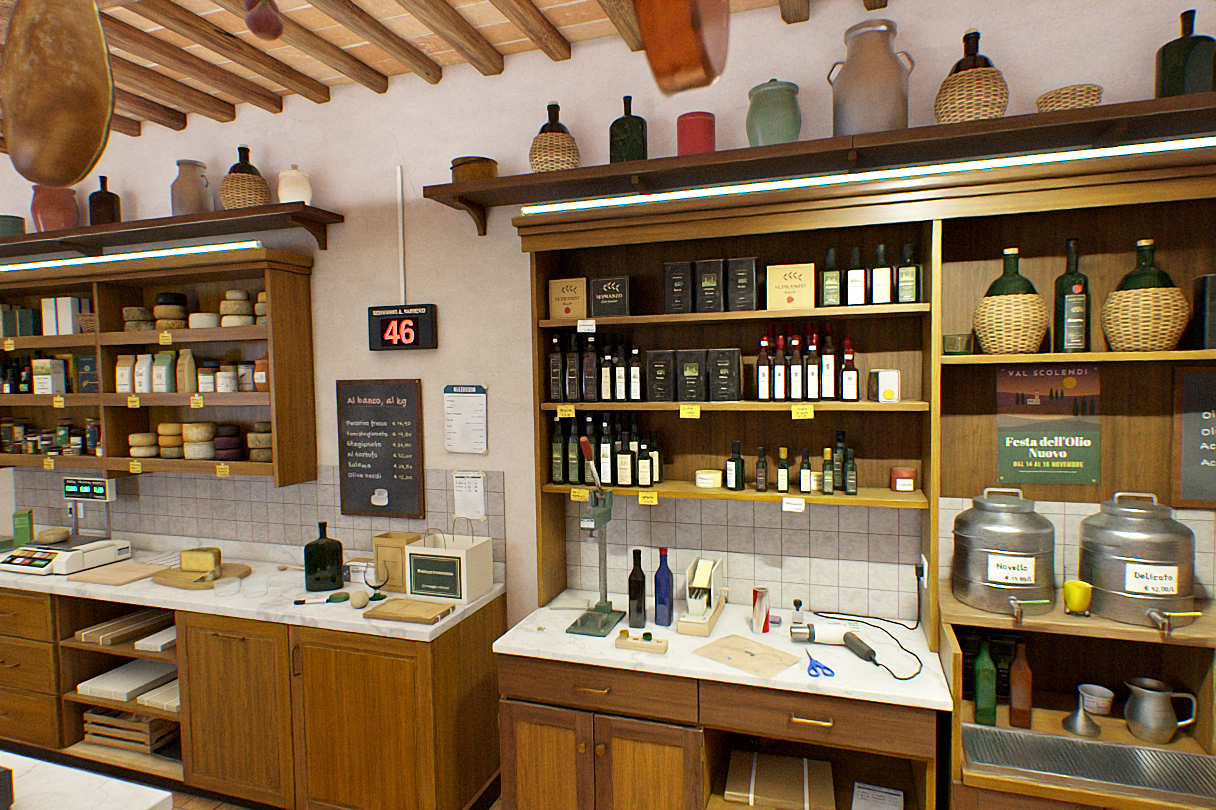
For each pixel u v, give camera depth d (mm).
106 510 3585
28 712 3243
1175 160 1913
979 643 2178
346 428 3265
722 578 2682
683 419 2749
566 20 2636
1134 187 1976
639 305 2782
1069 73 2277
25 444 3708
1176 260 2202
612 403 2596
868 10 2459
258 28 1261
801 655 2228
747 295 2467
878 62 2237
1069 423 2318
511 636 2431
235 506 3533
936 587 2215
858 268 2347
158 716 3001
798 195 2240
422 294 3118
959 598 2235
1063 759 1963
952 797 1954
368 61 2954
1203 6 2154
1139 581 2001
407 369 3165
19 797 1510
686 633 2413
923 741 1952
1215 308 2032
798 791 2246
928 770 1971
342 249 3245
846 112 2296
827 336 2476
